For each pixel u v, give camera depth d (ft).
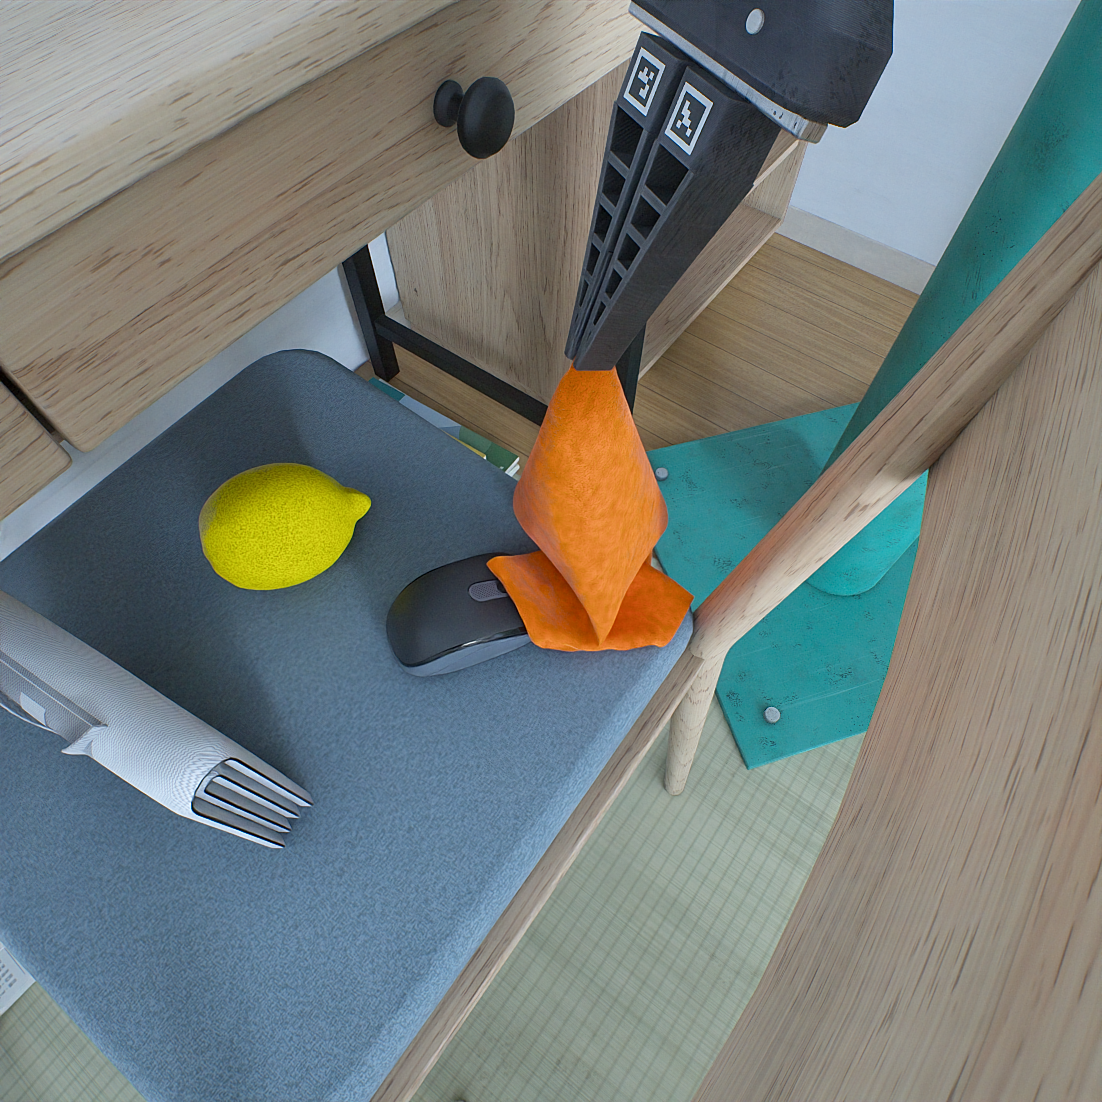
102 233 0.743
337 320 3.381
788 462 3.341
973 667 0.489
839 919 0.478
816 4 0.535
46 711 0.903
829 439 3.414
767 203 4.106
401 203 1.090
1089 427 0.471
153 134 0.695
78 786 1.250
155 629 1.408
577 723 1.316
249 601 1.441
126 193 0.741
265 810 1.105
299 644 1.394
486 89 0.981
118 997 1.084
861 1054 0.339
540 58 1.169
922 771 0.488
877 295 4.009
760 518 3.180
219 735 0.930
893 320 3.904
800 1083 0.378
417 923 1.145
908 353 2.018
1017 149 1.513
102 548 1.504
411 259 3.318
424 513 1.551
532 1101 2.133
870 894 0.452
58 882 1.168
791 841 2.525
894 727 0.594
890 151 3.575
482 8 1.006
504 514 1.551
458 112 0.993
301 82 0.799
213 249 0.865
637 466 1.189
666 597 1.440
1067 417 0.514
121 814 1.226
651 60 0.706
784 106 0.583
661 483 3.275
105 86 0.678
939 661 0.565
